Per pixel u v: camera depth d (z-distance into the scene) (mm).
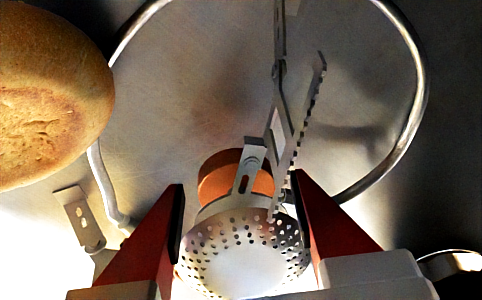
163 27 177
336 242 129
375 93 201
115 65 183
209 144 206
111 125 196
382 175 212
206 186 187
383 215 240
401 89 202
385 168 211
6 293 241
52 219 219
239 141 207
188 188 218
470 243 257
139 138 201
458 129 216
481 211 245
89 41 150
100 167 197
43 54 133
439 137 217
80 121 157
